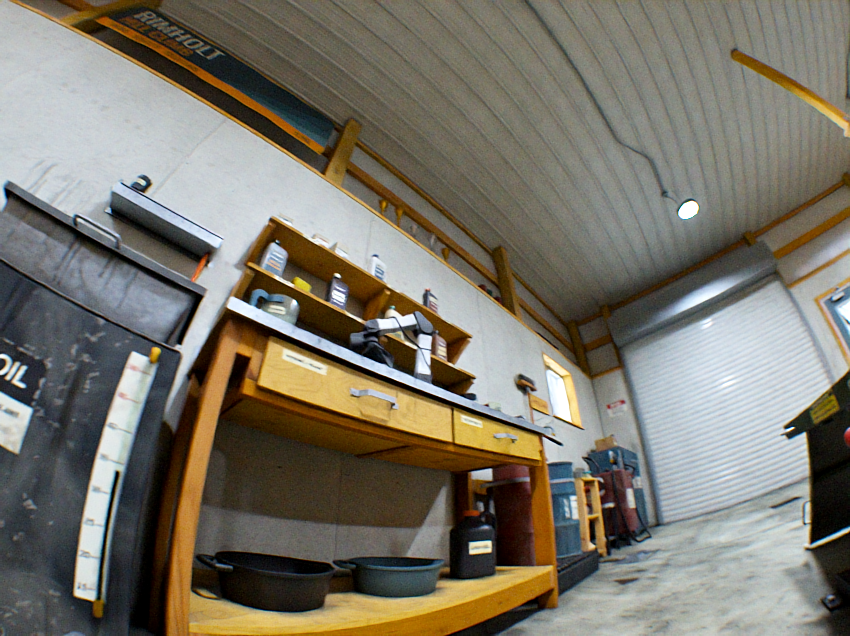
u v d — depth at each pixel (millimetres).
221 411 892
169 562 403
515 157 3141
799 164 2357
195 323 1121
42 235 401
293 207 1768
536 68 2336
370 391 835
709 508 2680
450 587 926
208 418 561
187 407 898
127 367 463
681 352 3864
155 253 1080
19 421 274
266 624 438
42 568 201
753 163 2613
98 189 935
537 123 2799
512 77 2435
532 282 4794
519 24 2016
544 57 2238
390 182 3121
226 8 1762
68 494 297
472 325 2677
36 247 390
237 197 1497
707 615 499
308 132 2169
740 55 1578
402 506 1450
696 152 2730
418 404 991
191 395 925
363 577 832
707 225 3579
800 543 590
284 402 702
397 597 787
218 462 975
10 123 589
